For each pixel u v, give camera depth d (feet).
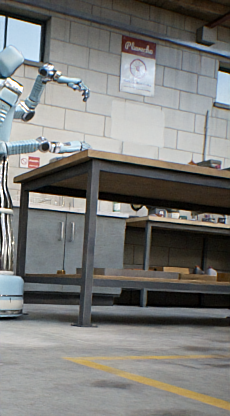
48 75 9.409
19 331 6.726
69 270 14.929
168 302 18.773
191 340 6.609
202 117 18.897
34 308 12.438
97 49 17.119
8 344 5.330
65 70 16.711
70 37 16.708
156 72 18.035
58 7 16.309
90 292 7.926
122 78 17.499
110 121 17.441
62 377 3.632
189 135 18.718
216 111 19.120
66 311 11.806
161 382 3.619
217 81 19.059
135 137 17.838
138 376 3.814
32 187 9.677
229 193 10.144
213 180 8.731
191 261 19.065
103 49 17.192
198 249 19.174
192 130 18.759
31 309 11.950
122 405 2.875
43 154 16.577
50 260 14.681
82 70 16.940
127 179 9.259
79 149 8.597
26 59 16.069
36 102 9.939
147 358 4.782
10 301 8.385
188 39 18.469
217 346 6.058
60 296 15.123
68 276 8.615
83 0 16.813
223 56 19.003
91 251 7.893
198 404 2.988
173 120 18.417
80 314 7.975
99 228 15.230
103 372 3.916
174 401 3.037
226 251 19.684
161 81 18.135
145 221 16.136
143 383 3.550
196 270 17.121
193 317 11.794
